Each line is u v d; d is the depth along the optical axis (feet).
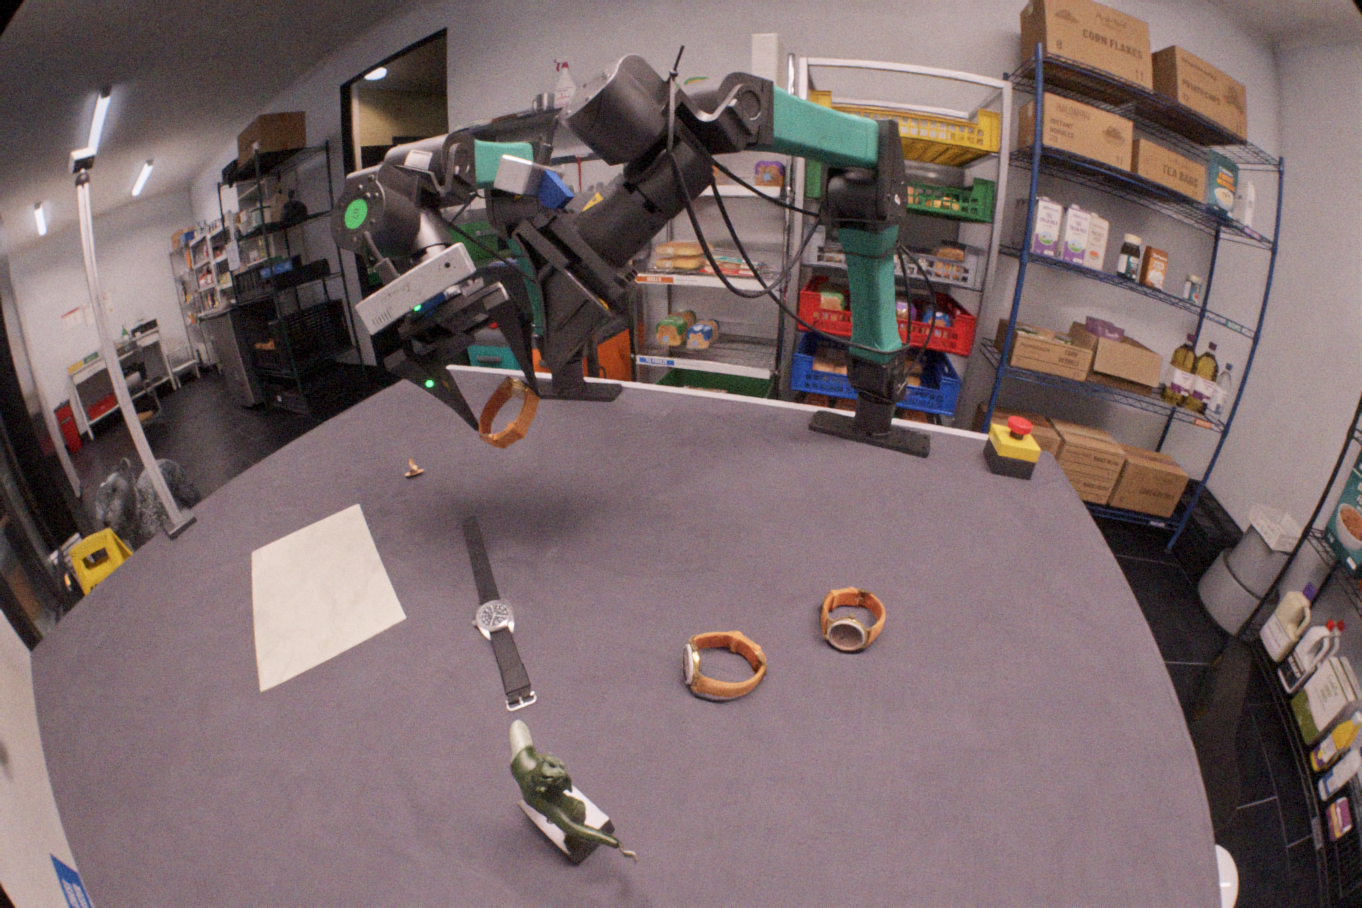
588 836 0.491
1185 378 3.770
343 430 2.476
